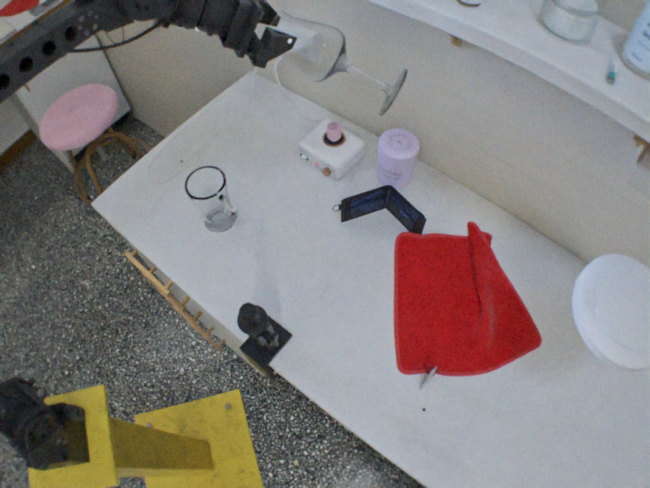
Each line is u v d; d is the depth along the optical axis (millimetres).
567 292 776
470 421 674
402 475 1290
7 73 308
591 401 671
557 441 644
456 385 705
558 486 607
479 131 769
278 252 844
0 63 298
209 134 1006
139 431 857
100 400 677
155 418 1392
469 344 735
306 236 859
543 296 775
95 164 1984
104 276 1681
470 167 856
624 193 628
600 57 406
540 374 703
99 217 1826
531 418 668
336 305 786
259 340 653
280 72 1043
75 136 1355
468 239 839
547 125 652
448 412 684
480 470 633
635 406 657
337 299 792
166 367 1493
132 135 2064
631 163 580
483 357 722
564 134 640
